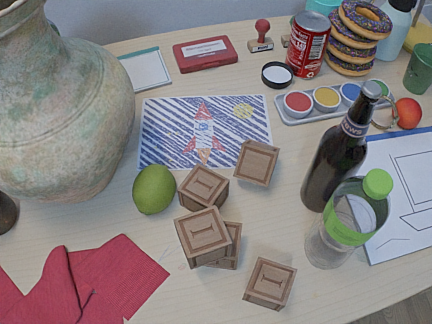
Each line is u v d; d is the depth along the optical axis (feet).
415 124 1.909
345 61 2.090
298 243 1.638
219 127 1.972
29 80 1.093
